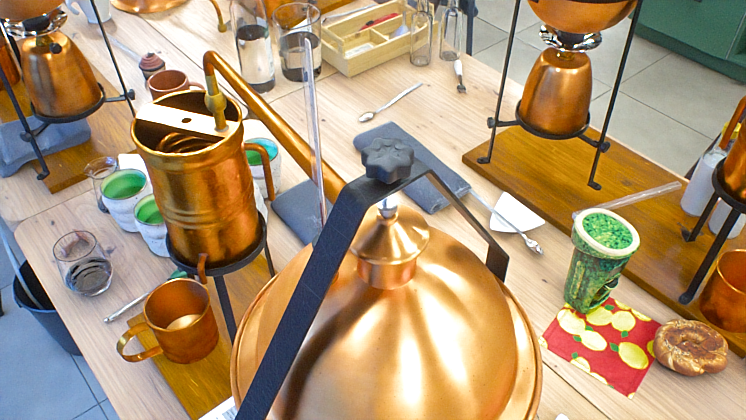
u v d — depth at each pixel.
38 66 1.238
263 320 0.501
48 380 1.867
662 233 1.209
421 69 1.647
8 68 1.549
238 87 0.614
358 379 0.434
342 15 1.850
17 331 1.989
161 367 1.016
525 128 1.275
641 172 1.331
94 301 1.134
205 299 1.034
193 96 0.834
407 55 1.695
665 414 0.974
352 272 0.463
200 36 1.774
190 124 0.777
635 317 1.098
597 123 2.701
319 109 1.530
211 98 0.731
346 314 0.446
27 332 1.986
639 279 1.137
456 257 0.489
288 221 1.241
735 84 2.894
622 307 1.113
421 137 1.451
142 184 1.246
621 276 1.163
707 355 1.003
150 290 1.134
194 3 1.909
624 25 3.273
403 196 1.316
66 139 1.390
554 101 1.210
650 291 1.130
